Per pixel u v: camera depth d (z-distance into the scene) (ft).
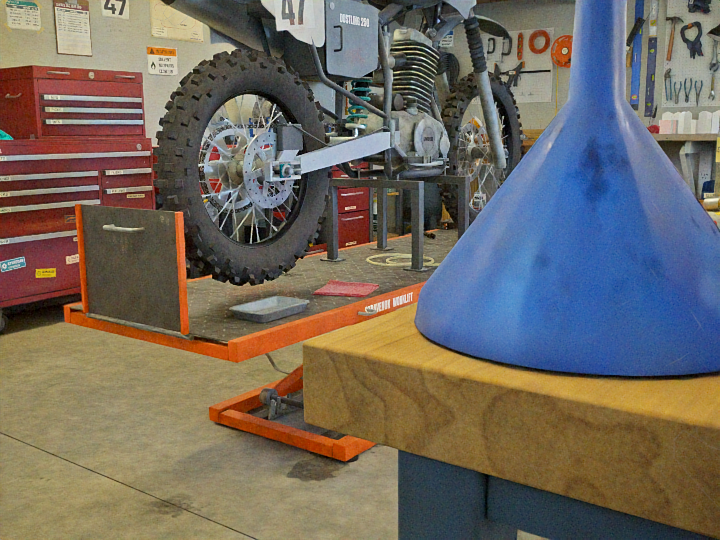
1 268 12.243
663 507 0.777
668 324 0.872
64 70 12.819
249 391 9.157
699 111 19.476
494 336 0.926
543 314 0.902
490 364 0.928
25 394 9.735
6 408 9.244
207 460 7.727
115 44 15.361
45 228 12.791
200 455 7.848
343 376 1.003
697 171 19.716
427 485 1.051
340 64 7.899
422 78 9.426
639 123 1.013
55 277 13.029
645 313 0.877
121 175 13.886
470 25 9.909
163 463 7.666
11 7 13.584
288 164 7.252
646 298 0.885
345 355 0.995
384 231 10.435
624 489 0.798
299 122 7.849
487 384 0.876
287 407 8.683
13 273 12.419
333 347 1.011
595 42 1.005
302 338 6.558
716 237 0.973
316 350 1.024
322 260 9.645
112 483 7.238
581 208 0.947
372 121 8.986
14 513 6.682
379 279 8.403
